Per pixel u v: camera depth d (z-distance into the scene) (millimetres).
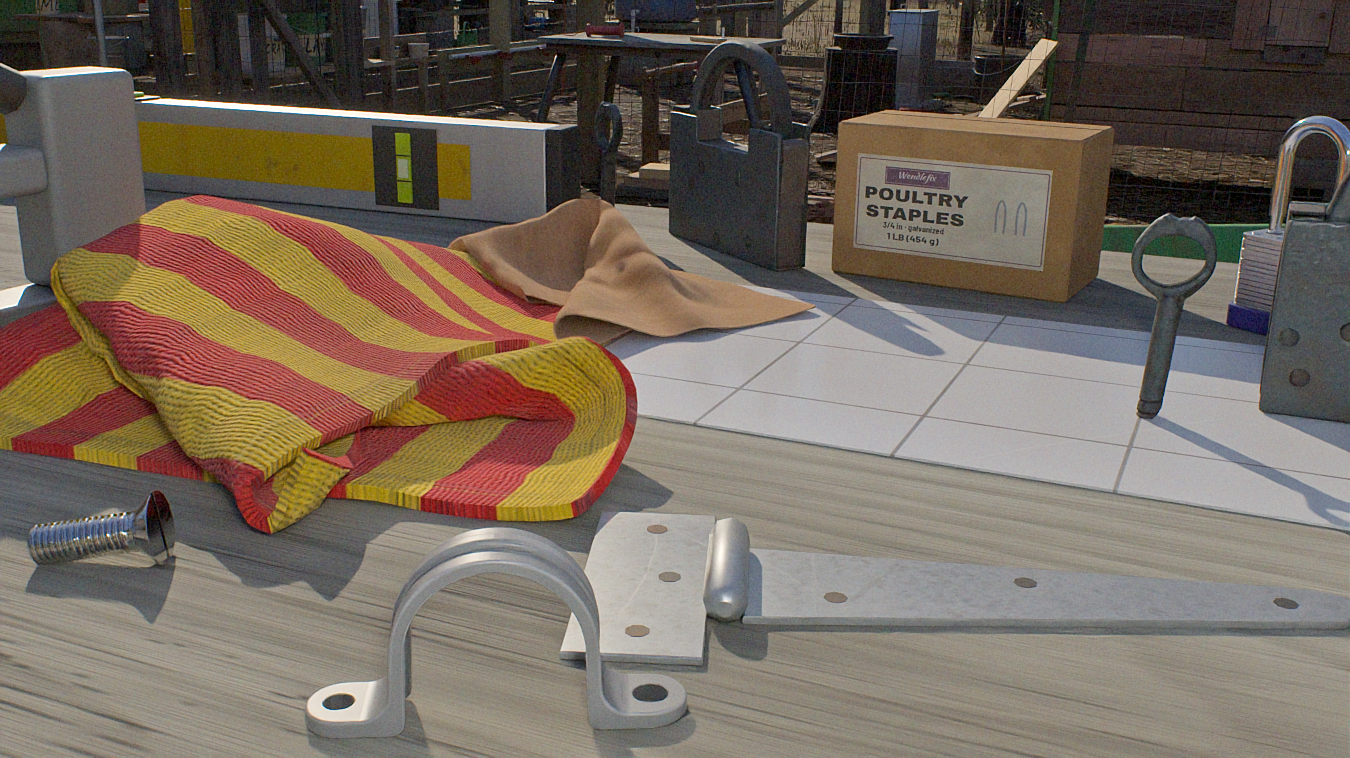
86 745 250
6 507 355
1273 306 447
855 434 416
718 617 297
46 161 470
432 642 289
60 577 316
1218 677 281
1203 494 374
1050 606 306
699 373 474
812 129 7106
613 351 498
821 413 435
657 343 509
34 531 319
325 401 369
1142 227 1433
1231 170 6093
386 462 379
